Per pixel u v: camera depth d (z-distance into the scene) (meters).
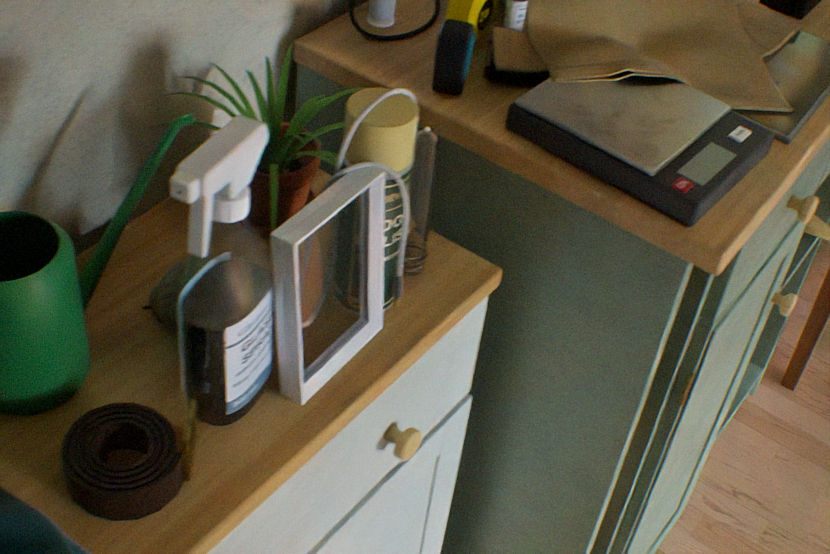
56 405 0.894
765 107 1.144
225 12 1.084
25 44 0.891
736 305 1.220
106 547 0.804
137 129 1.057
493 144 1.071
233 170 0.763
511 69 1.125
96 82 0.981
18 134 0.931
